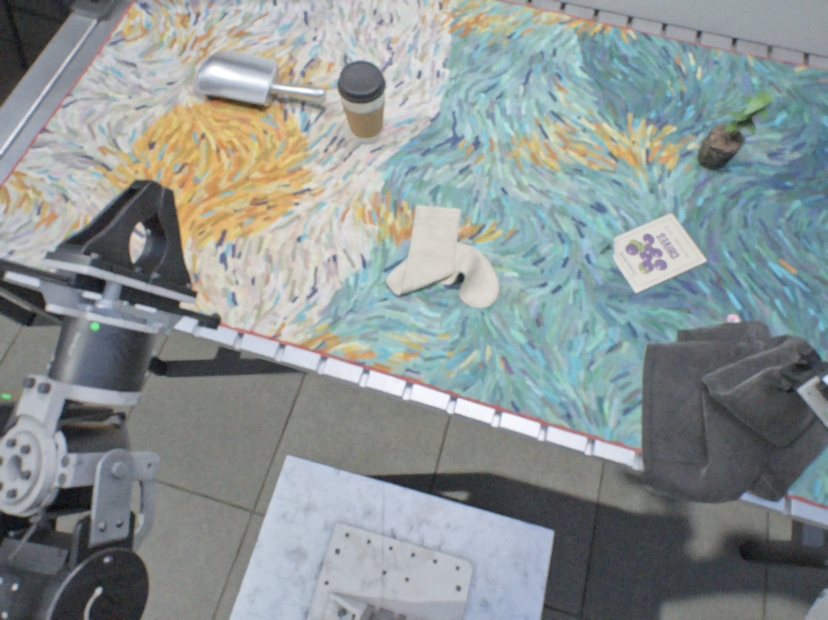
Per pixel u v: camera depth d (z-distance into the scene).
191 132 0.796
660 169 0.769
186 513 1.277
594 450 0.624
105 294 0.330
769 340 0.635
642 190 0.755
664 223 0.731
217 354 1.425
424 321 0.682
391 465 1.317
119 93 0.824
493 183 0.760
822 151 0.780
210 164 0.774
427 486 1.298
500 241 0.724
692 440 0.621
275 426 1.353
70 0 1.313
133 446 1.336
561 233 0.730
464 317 0.683
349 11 0.888
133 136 0.793
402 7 0.892
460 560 0.800
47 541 0.329
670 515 1.272
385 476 1.307
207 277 0.706
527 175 0.765
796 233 0.729
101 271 0.322
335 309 0.689
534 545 0.816
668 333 0.675
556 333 0.676
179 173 0.768
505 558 0.810
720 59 0.847
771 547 1.136
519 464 1.317
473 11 0.888
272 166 0.772
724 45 0.860
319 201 0.749
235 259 0.717
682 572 1.227
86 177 0.765
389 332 0.677
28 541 0.328
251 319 0.684
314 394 1.384
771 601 1.204
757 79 0.831
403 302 0.692
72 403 0.400
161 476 1.309
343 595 0.783
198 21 0.880
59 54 0.857
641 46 0.857
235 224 0.735
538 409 0.640
